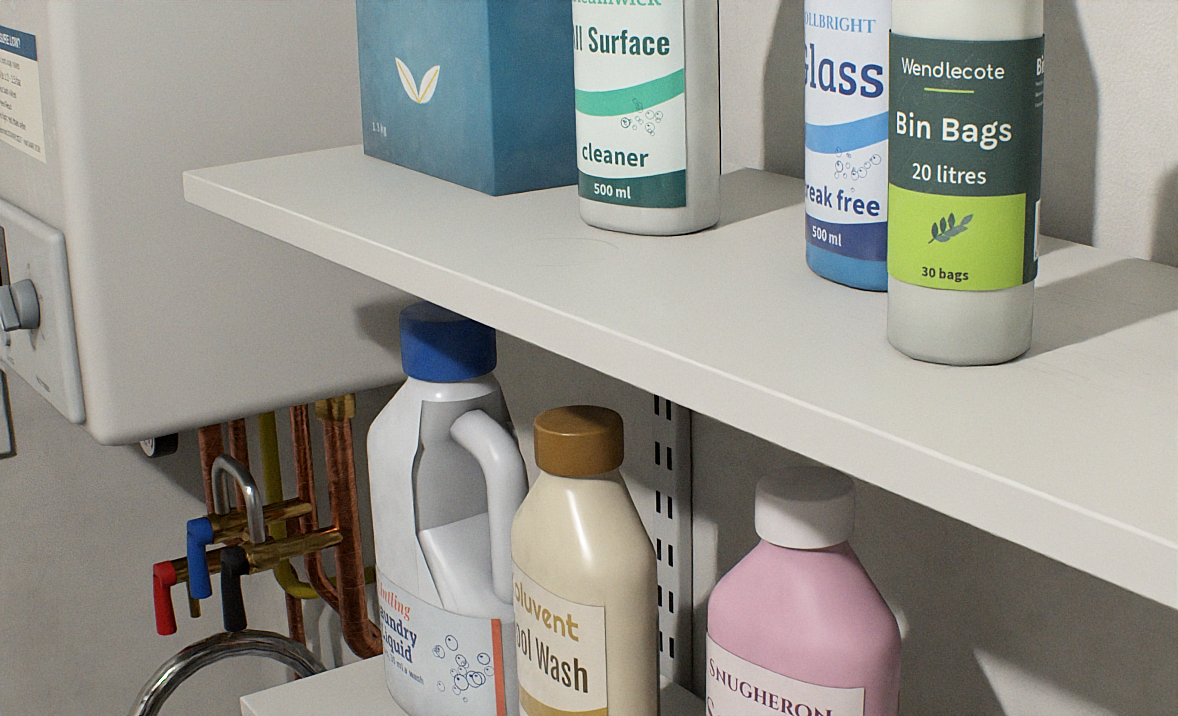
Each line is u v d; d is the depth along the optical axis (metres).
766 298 0.626
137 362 1.058
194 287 1.069
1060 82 0.708
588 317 0.607
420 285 0.706
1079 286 0.632
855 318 0.596
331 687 1.047
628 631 0.803
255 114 1.064
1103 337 0.566
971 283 0.526
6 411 1.521
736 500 0.974
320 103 1.089
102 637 1.635
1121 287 0.630
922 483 0.471
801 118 0.858
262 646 1.382
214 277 1.076
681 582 1.022
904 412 0.497
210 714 1.729
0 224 1.128
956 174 0.516
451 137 0.850
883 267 0.623
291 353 1.123
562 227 0.752
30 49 1.023
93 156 1.007
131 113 1.014
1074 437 0.471
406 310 0.940
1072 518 0.424
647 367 0.576
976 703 0.833
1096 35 0.685
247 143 1.066
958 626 0.834
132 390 1.061
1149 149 0.674
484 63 0.805
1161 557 0.401
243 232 1.080
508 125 0.815
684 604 1.028
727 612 0.743
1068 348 0.555
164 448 1.424
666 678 1.049
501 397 0.963
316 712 1.016
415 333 0.920
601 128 0.725
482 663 0.941
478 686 0.947
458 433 0.935
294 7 1.061
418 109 0.878
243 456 1.412
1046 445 0.466
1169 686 0.721
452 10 0.823
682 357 0.558
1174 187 0.668
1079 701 0.771
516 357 1.156
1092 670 0.760
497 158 0.817
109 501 1.606
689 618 1.033
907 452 0.473
